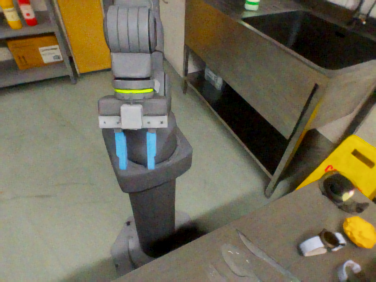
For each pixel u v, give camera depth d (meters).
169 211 0.880
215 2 1.537
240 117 1.798
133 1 0.380
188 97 2.287
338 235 0.442
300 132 1.131
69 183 1.552
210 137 1.913
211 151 1.806
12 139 1.802
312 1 1.509
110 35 0.343
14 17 1.863
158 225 0.898
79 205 1.446
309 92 1.005
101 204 1.457
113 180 1.584
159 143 0.593
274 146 1.598
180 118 2.062
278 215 0.515
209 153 1.791
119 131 0.408
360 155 1.132
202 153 1.788
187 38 1.882
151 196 0.751
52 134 1.858
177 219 1.361
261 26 1.440
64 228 1.343
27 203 1.440
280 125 1.216
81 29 2.188
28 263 1.209
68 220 1.377
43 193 1.493
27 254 1.239
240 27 1.274
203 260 0.443
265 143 1.614
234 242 0.469
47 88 2.287
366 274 0.439
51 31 1.990
